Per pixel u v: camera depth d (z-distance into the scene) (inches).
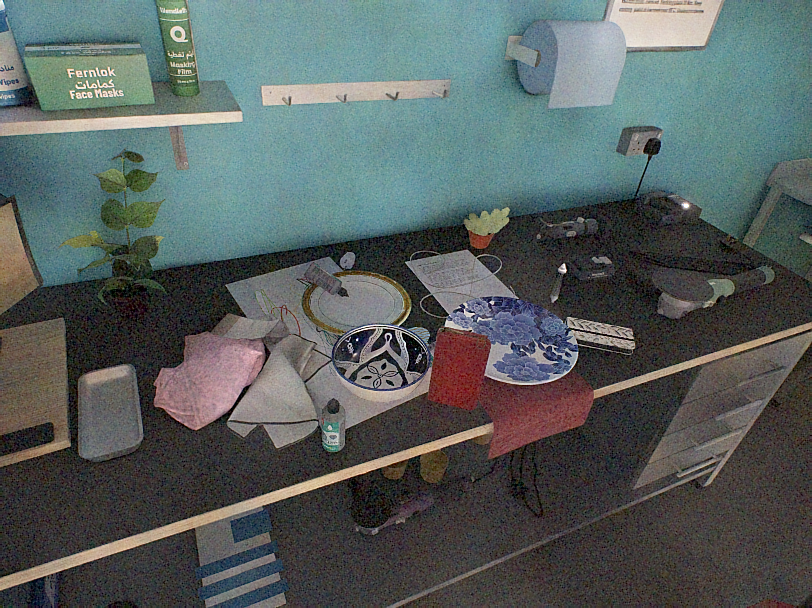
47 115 36.84
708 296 51.04
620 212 73.83
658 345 50.90
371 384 43.10
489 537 64.98
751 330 54.05
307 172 55.23
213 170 51.16
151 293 46.72
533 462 74.18
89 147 45.71
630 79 65.47
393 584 59.59
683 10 62.11
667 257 64.22
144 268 48.58
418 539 64.05
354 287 54.08
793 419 94.02
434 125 58.09
